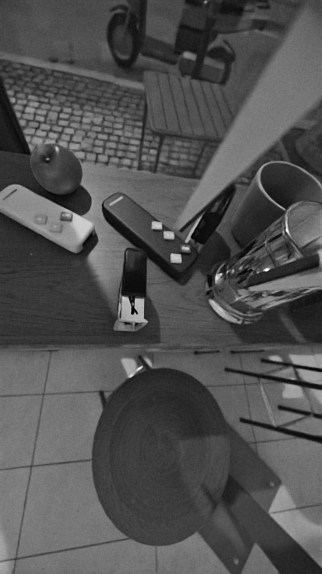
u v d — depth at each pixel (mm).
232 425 1120
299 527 996
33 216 260
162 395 474
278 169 286
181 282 284
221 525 936
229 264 245
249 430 1125
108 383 1090
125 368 1134
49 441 951
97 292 256
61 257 266
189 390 489
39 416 981
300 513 1019
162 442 439
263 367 1283
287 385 1265
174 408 468
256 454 1075
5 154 317
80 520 868
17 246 261
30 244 265
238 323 269
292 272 80
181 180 367
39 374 1049
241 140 50
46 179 266
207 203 71
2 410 964
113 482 398
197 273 295
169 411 464
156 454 429
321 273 71
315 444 1160
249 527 746
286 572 585
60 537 838
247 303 231
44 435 956
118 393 462
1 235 263
